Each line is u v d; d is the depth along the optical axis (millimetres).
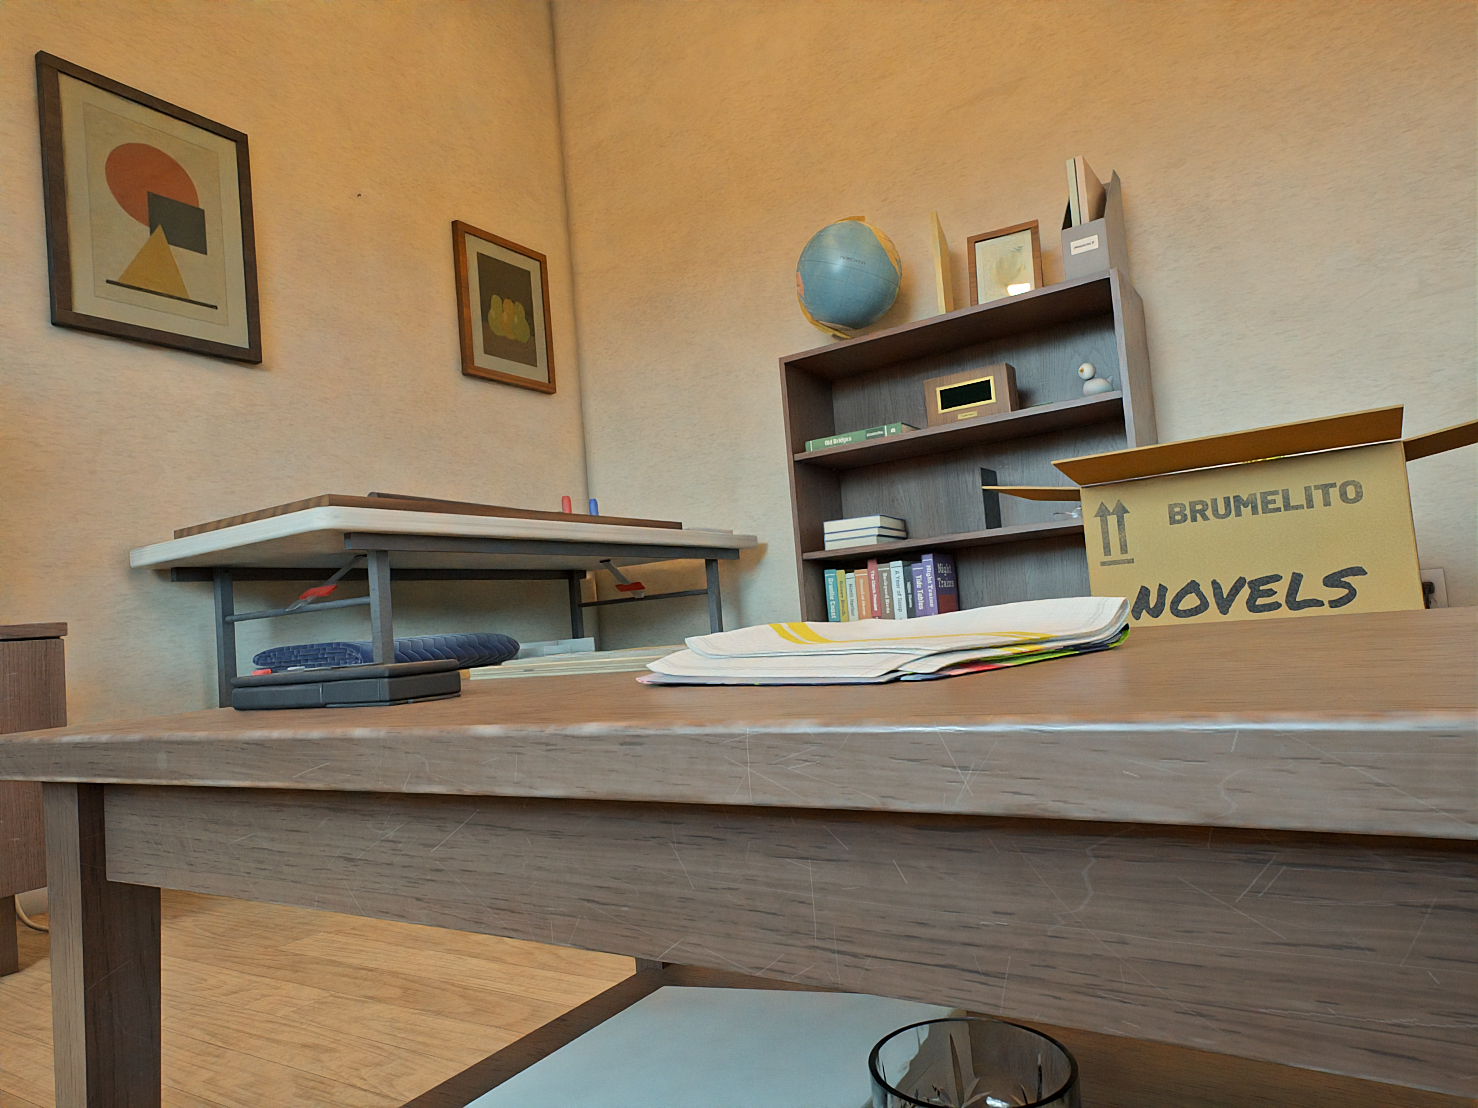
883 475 2782
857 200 2884
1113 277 2168
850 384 2844
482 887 367
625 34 3394
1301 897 218
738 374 3118
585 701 393
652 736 276
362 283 2757
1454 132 2101
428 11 3085
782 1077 585
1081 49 2529
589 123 3486
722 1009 725
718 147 3169
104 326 2147
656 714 300
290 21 2660
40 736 502
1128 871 238
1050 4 2575
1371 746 181
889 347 2584
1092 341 2462
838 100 2923
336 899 418
